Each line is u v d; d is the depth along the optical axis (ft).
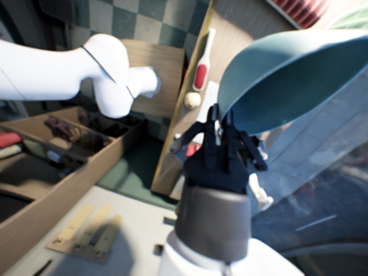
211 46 1.229
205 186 0.318
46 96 0.634
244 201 0.250
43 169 2.288
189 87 1.506
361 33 0.190
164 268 0.211
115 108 1.031
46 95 0.627
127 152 4.007
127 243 1.887
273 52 0.267
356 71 0.284
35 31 2.702
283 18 0.993
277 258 0.253
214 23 1.107
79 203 2.112
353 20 0.797
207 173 0.346
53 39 3.548
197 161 0.363
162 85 1.984
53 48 3.655
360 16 0.781
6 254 1.136
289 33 0.281
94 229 1.797
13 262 1.232
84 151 3.239
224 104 0.415
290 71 0.512
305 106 0.508
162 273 0.209
